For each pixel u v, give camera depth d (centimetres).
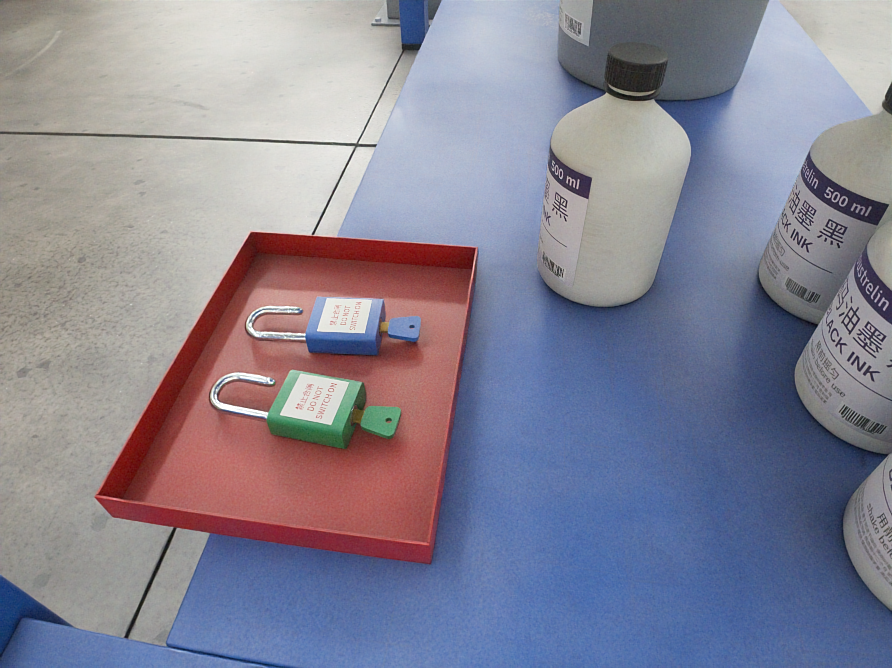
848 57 117.4
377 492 31.1
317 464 32.3
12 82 115.3
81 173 89.0
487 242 45.9
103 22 138.7
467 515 30.3
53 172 89.5
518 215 48.4
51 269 72.9
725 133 57.8
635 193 33.7
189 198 83.3
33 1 154.7
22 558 46.9
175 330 65.0
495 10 83.5
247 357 37.9
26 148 95.3
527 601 27.2
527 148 55.9
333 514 30.3
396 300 41.3
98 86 111.8
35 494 51.0
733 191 50.6
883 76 111.0
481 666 25.3
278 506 30.6
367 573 28.3
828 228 34.8
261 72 113.6
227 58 119.2
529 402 35.2
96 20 140.0
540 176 52.4
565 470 32.0
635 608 26.9
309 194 83.3
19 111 105.5
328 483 31.5
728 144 56.2
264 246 44.6
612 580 27.8
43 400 58.4
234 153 91.8
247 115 100.8
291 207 81.1
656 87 32.2
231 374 35.4
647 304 40.9
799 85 65.8
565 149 34.6
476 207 49.2
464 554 28.9
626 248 36.6
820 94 64.2
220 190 84.5
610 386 36.0
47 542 47.9
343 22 132.3
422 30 116.6
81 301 68.6
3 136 98.7
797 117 60.2
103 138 96.7
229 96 106.4
